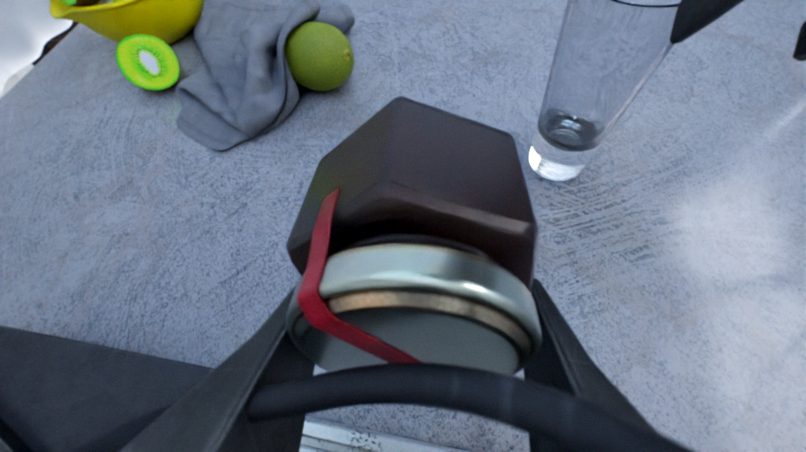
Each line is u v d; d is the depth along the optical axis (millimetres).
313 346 71
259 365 71
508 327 60
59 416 195
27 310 261
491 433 190
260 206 287
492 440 189
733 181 251
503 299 58
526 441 187
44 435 191
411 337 64
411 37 381
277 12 417
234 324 238
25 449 185
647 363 199
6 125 381
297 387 65
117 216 298
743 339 200
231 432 61
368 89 345
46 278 274
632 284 222
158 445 57
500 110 311
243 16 420
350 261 60
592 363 71
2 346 220
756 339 199
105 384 201
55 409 197
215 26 406
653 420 185
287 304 86
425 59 359
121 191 312
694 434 181
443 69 348
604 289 223
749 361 194
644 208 248
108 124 362
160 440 58
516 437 188
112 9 349
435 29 384
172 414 62
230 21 412
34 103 396
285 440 84
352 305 58
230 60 363
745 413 183
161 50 358
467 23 383
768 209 238
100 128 360
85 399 198
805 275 214
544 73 329
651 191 254
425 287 55
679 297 215
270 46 316
